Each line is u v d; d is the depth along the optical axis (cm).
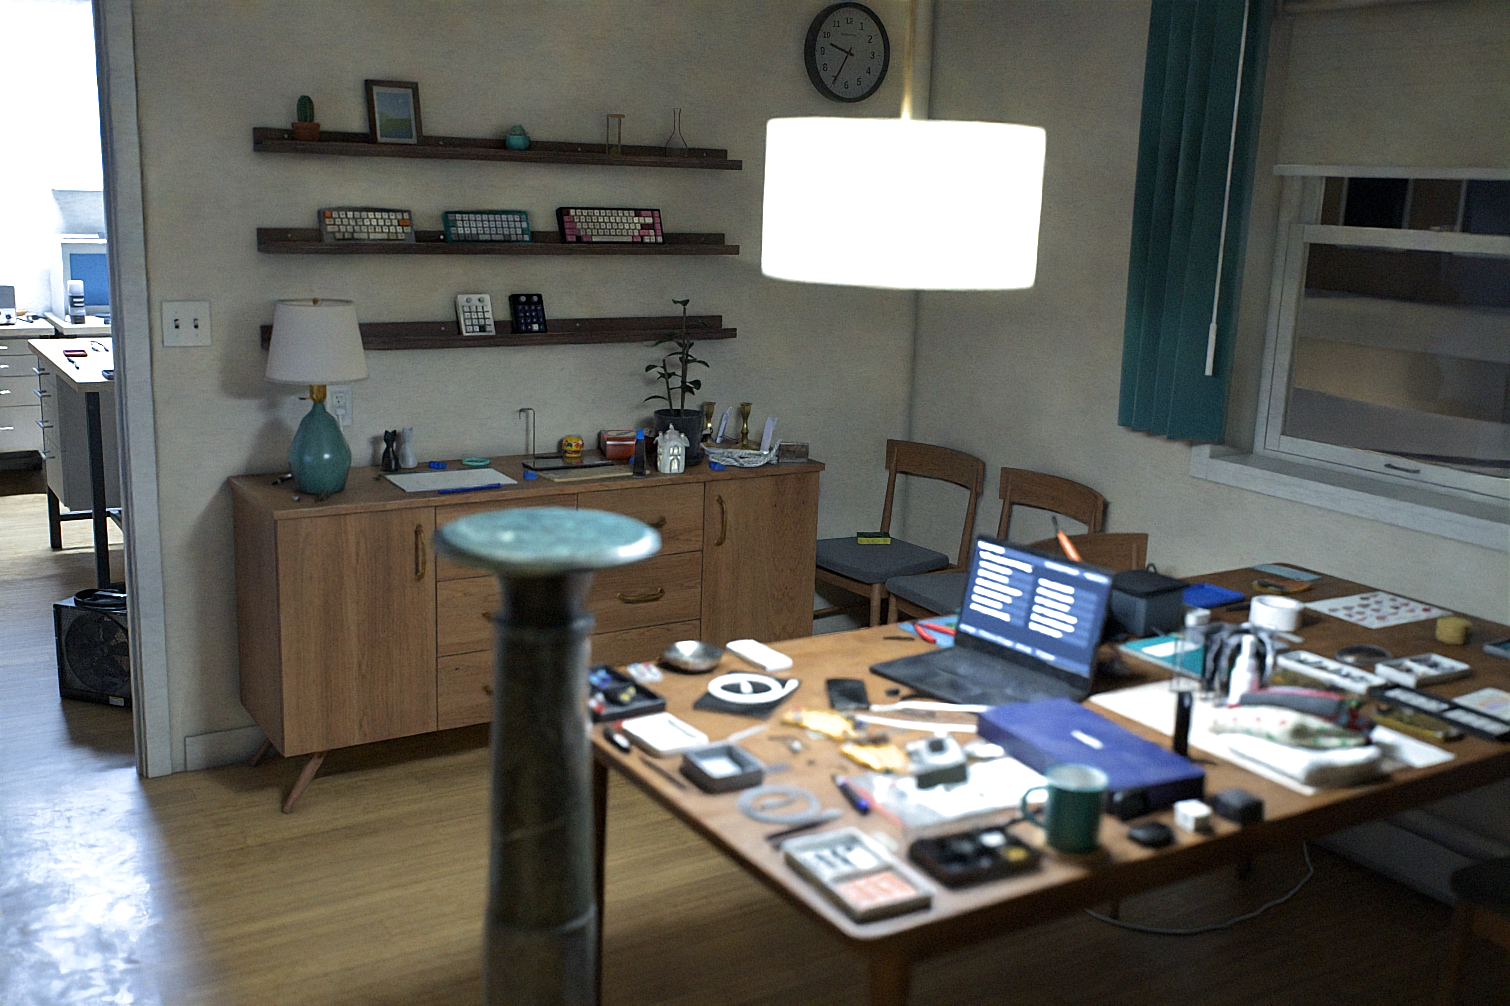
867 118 475.9
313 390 371.2
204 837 362.7
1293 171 381.1
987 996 304.4
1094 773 202.0
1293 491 378.1
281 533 357.0
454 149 396.2
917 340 502.8
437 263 410.3
